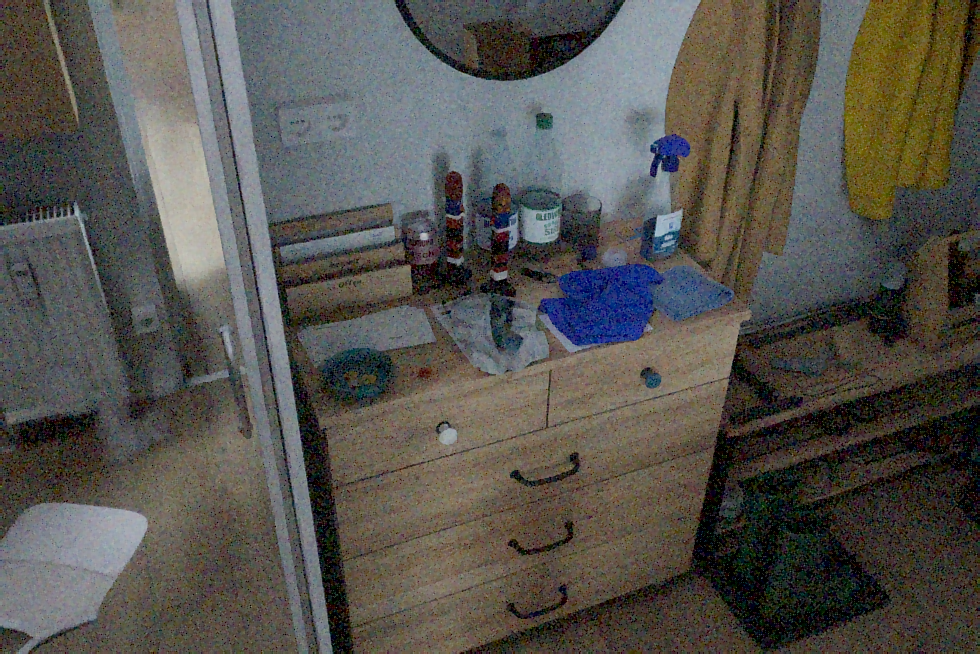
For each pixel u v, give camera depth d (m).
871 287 2.493
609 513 1.897
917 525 2.403
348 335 1.614
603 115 1.830
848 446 2.290
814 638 2.110
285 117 1.528
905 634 2.124
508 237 1.663
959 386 2.438
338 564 1.711
